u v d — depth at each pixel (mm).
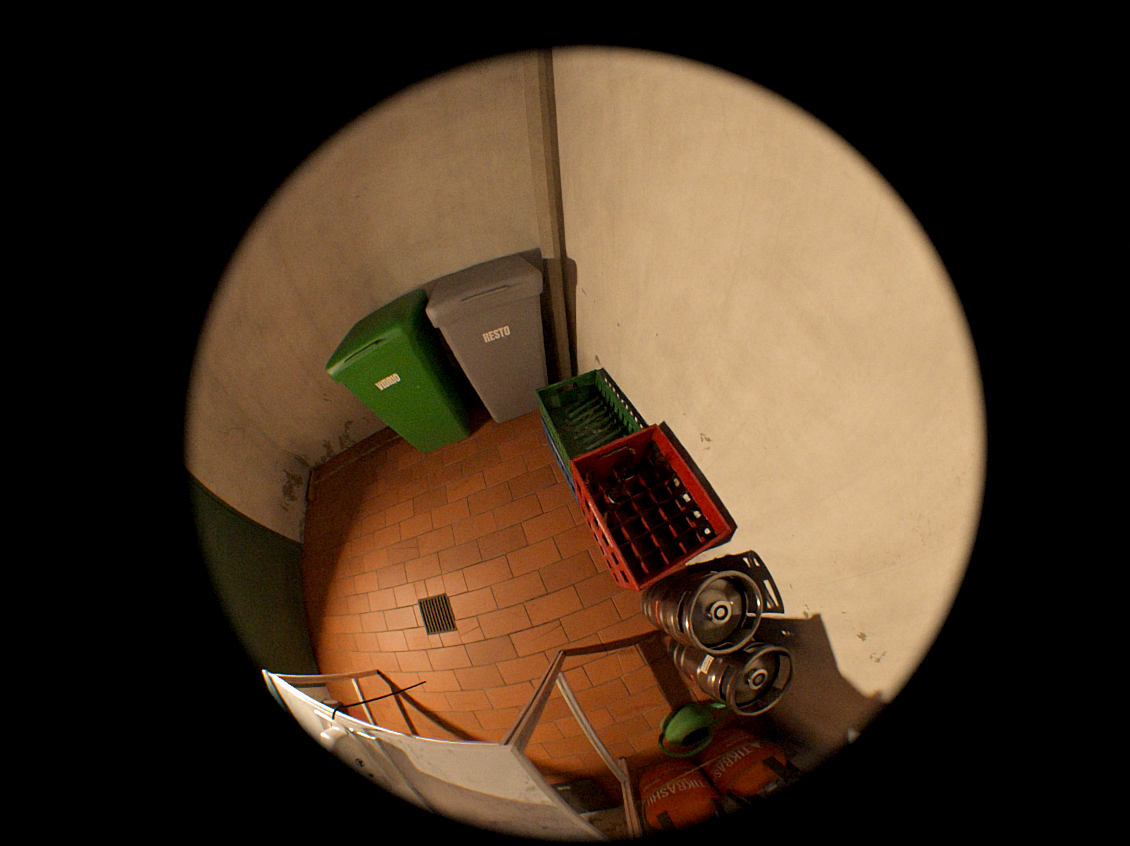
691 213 290
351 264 591
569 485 1151
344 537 1000
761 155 93
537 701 329
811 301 198
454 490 1210
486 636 797
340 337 837
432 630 782
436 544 1037
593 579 957
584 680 690
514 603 895
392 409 936
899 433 123
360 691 345
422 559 986
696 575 556
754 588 425
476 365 1001
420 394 960
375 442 1425
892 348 105
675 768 280
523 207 827
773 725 310
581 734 512
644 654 748
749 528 506
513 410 1376
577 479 690
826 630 242
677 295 462
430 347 928
